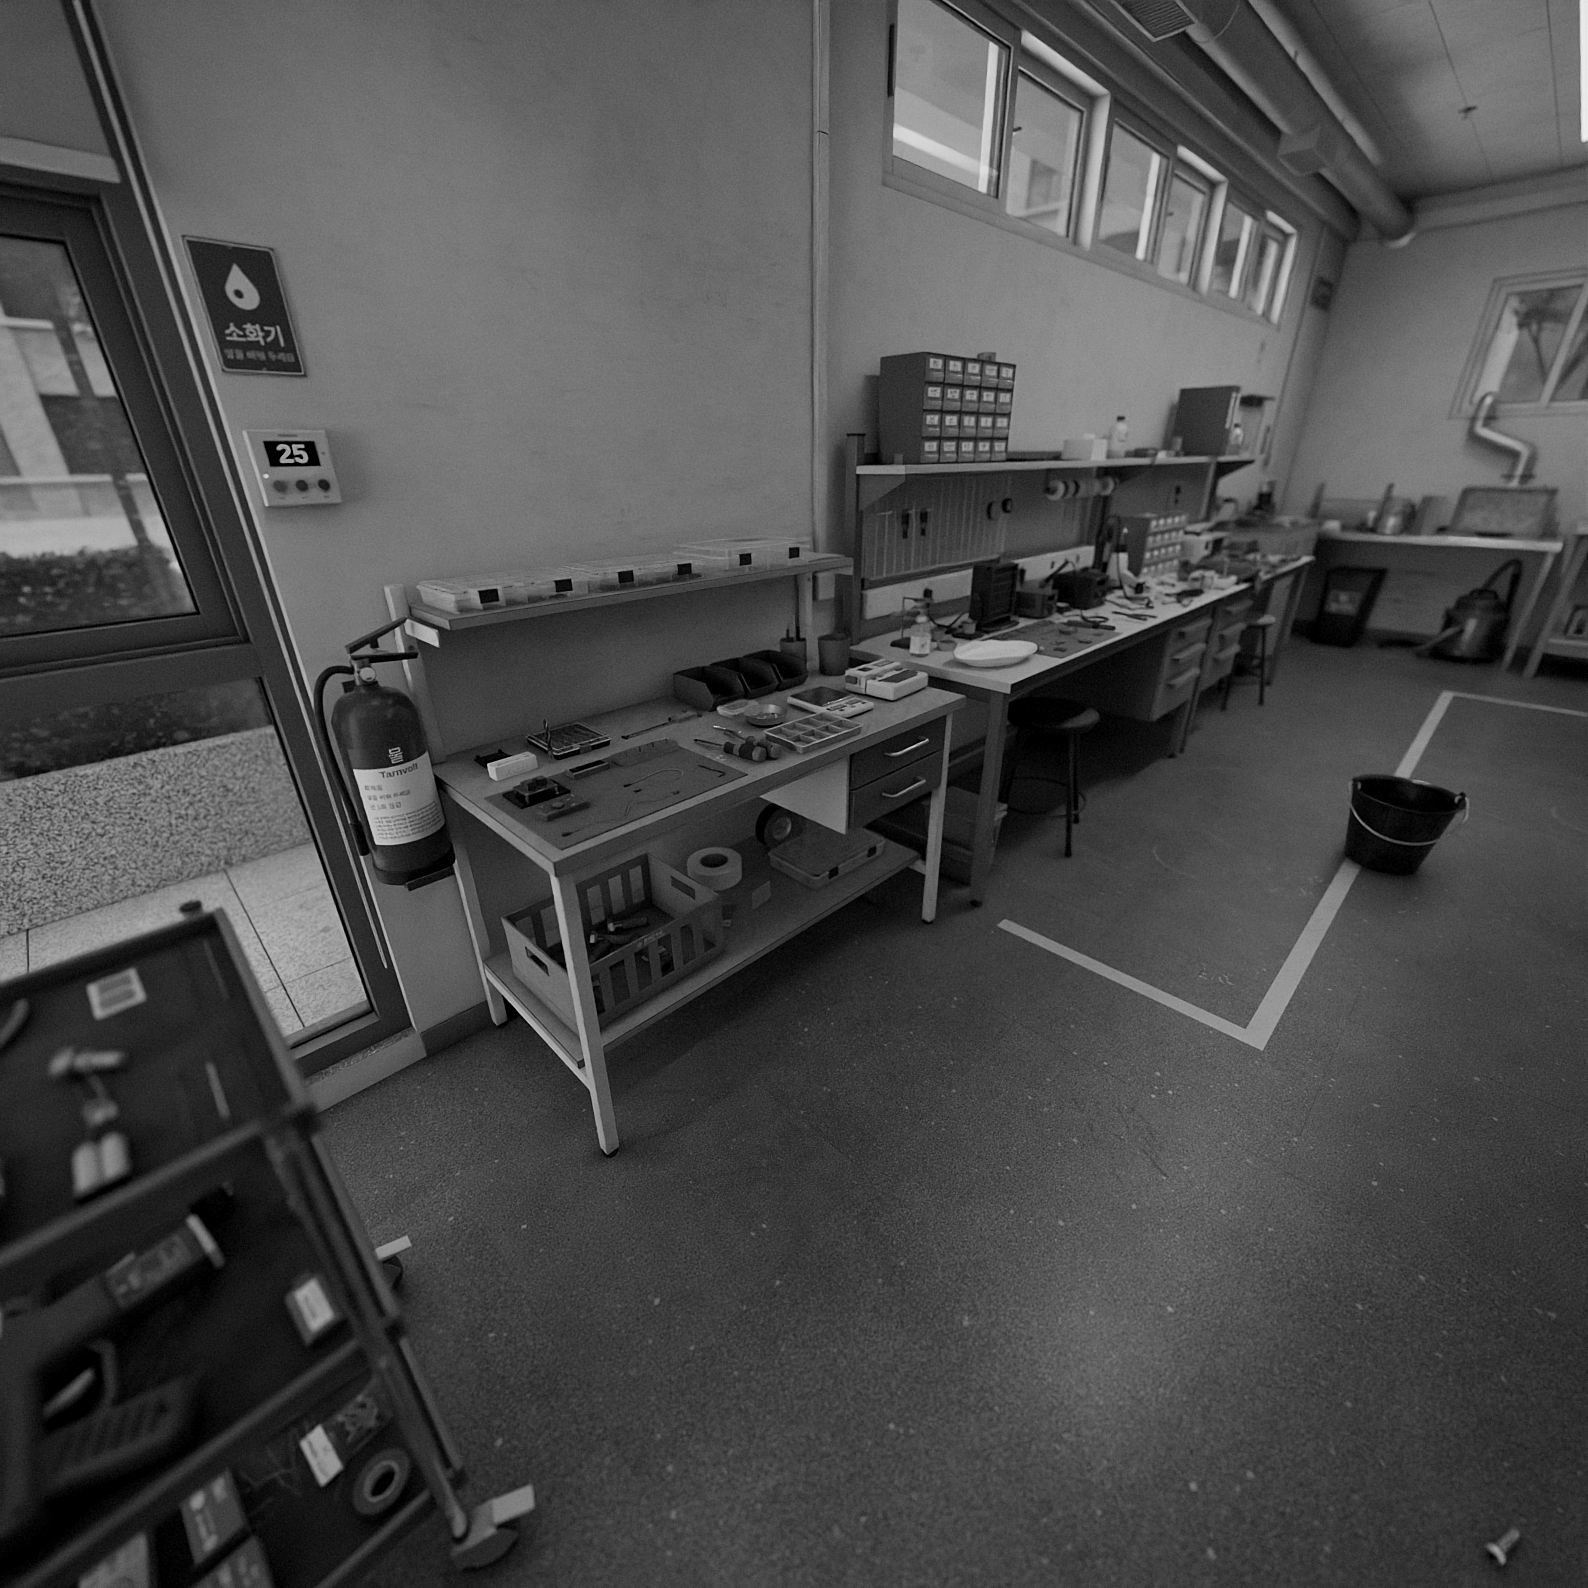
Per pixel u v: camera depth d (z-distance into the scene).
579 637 1.709
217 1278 0.811
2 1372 0.689
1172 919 2.222
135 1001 0.770
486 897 1.737
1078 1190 1.410
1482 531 4.617
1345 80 3.130
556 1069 1.705
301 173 1.134
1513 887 2.360
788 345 1.888
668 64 1.473
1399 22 2.709
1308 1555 0.941
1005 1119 1.562
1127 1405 1.091
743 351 1.797
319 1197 0.631
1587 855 2.539
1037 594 2.641
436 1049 1.752
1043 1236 1.328
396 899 1.583
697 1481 1.016
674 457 1.748
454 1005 1.762
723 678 1.886
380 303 1.253
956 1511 0.984
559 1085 1.661
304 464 1.229
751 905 1.934
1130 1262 1.283
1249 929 2.171
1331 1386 1.110
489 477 1.463
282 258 1.147
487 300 1.368
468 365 1.377
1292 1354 1.150
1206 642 3.221
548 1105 1.610
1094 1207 1.378
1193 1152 1.483
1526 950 2.064
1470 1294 1.228
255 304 1.139
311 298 1.187
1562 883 2.378
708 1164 1.471
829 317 1.957
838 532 2.227
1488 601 4.647
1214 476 4.284
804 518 2.109
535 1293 1.248
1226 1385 1.113
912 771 1.872
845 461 2.159
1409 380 4.921
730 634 2.039
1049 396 2.844
